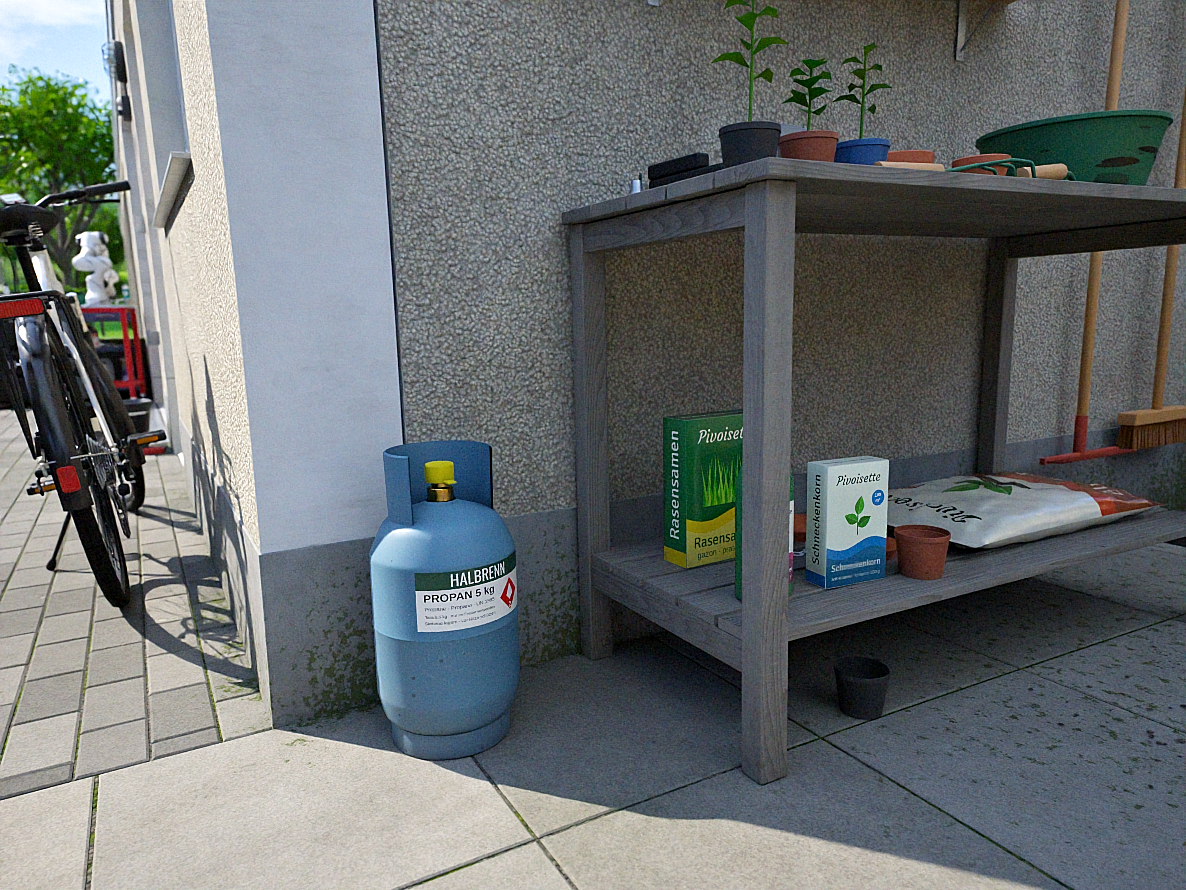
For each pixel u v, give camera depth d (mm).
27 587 2186
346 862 1042
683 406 1714
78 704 1502
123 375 7285
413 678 1231
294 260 1308
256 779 1235
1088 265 2324
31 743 1369
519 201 1479
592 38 1508
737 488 1280
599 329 1524
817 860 1024
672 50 1592
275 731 1375
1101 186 1349
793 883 985
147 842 1098
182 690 1540
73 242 36416
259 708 1459
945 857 1029
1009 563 1470
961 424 2154
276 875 1023
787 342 1098
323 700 1419
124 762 1297
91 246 6696
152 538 2637
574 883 995
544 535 1588
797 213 1429
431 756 1268
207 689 1542
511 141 1457
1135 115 1568
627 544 1638
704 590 1367
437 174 1401
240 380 1348
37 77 34133
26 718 1456
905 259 1975
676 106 1612
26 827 1143
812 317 1856
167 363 4273
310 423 1352
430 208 1402
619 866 1019
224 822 1133
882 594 1322
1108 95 2169
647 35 1561
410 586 1207
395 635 1231
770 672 1161
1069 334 2325
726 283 1727
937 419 2107
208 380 1913
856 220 1570
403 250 1389
